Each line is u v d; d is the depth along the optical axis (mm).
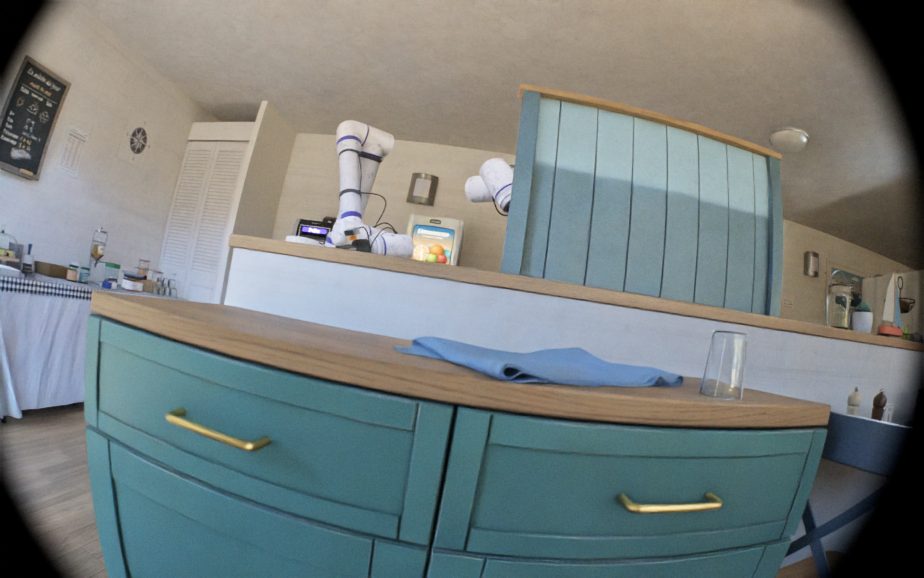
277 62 2641
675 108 2418
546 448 420
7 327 1215
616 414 424
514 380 441
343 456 435
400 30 2198
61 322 1631
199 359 448
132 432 445
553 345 885
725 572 386
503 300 899
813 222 3454
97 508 438
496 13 1928
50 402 1516
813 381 831
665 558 402
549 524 416
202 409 448
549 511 417
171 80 2865
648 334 875
